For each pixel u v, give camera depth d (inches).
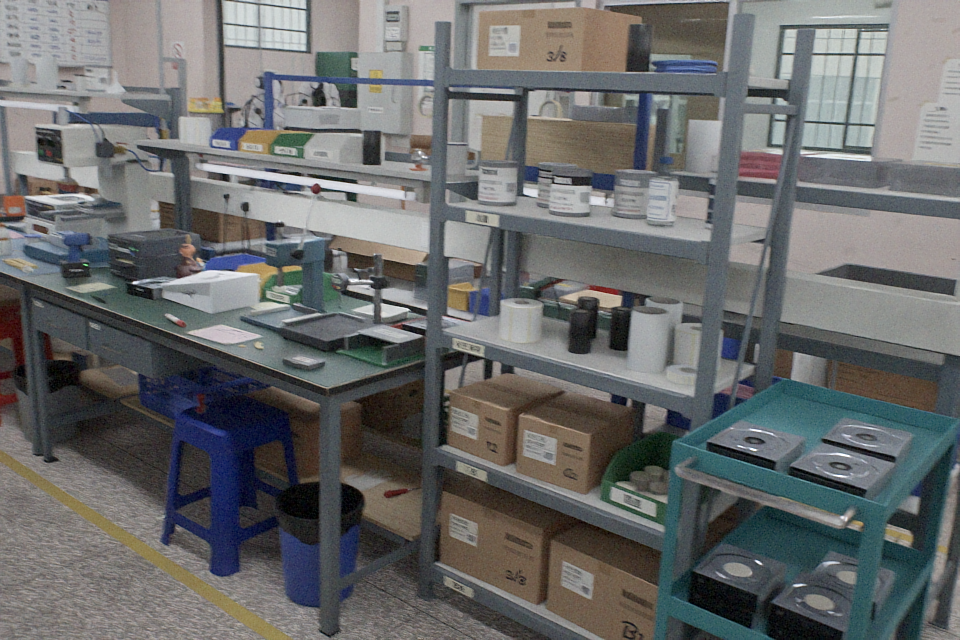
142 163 151.33
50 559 111.70
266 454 126.38
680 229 83.39
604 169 105.23
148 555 113.62
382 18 245.70
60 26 314.84
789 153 84.13
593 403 99.16
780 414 81.85
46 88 166.31
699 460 68.85
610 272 101.03
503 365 111.24
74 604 102.35
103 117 196.35
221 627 99.26
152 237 134.40
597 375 85.35
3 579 106.78
